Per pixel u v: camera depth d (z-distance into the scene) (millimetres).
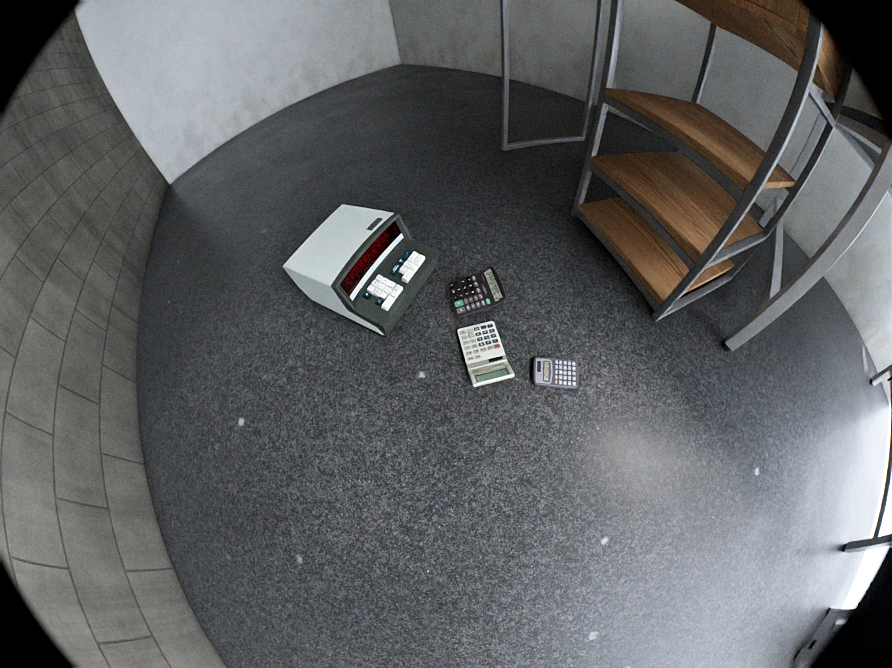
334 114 1755
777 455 425
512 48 1565
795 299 333
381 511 553
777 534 311
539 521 509
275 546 517
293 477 600
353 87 2200
